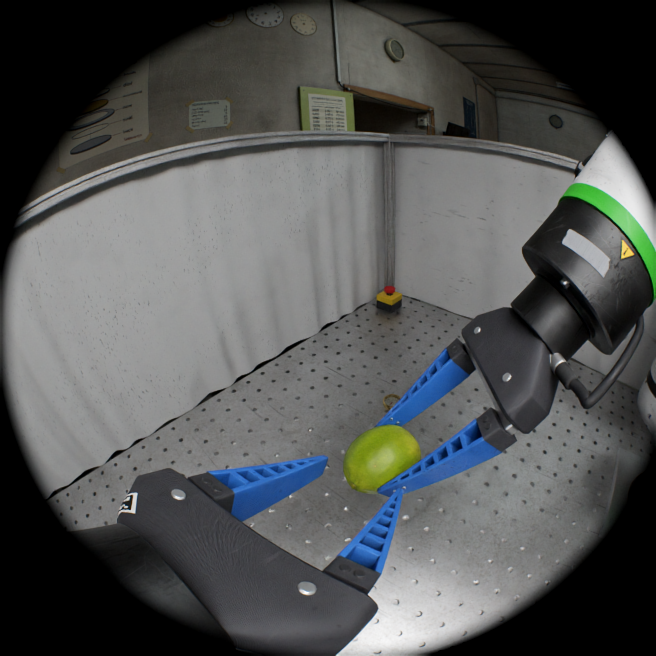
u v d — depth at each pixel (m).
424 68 1.874
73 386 0.482
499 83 2.685
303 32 1.060
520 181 0.722
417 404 0.252
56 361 0.438
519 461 0.558
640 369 0.615
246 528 0.087
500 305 0.957
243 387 0.828
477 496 0.507
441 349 0.930
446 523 0.469
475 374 0.821
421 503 0.516
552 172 0.629
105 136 0.729
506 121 3.300
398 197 1.057
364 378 0.842
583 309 0.138
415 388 0.256
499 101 3.163
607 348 0.136
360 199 0.975
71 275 0.419
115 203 0.443
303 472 0.172
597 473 0.459
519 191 0.741
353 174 0.913
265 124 1.256
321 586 0.067
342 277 1.052
